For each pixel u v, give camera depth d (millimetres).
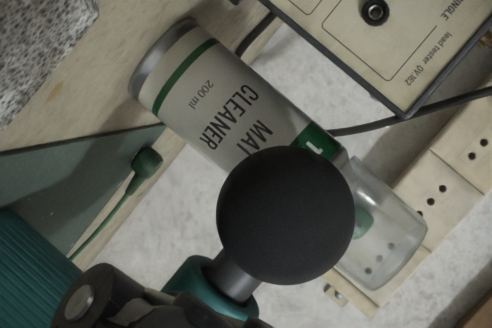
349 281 561
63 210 406
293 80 585
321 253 269
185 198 612
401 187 544
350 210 278
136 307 84
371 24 288
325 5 293
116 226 604
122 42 300
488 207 566
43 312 290
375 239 552
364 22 291
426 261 580
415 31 287
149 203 619
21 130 276
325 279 563
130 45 311
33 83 194
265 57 587
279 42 583
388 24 289
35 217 368
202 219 611
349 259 557
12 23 161
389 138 575
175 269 621
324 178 272
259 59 588
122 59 315
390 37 290
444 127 549
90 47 275
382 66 292
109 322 82
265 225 265
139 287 89
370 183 582
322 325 602
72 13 183
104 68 304
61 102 290
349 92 577
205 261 303
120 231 627
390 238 549
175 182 612
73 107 307
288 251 266
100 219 526
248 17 460
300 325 605
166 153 558
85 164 376
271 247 266
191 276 285
